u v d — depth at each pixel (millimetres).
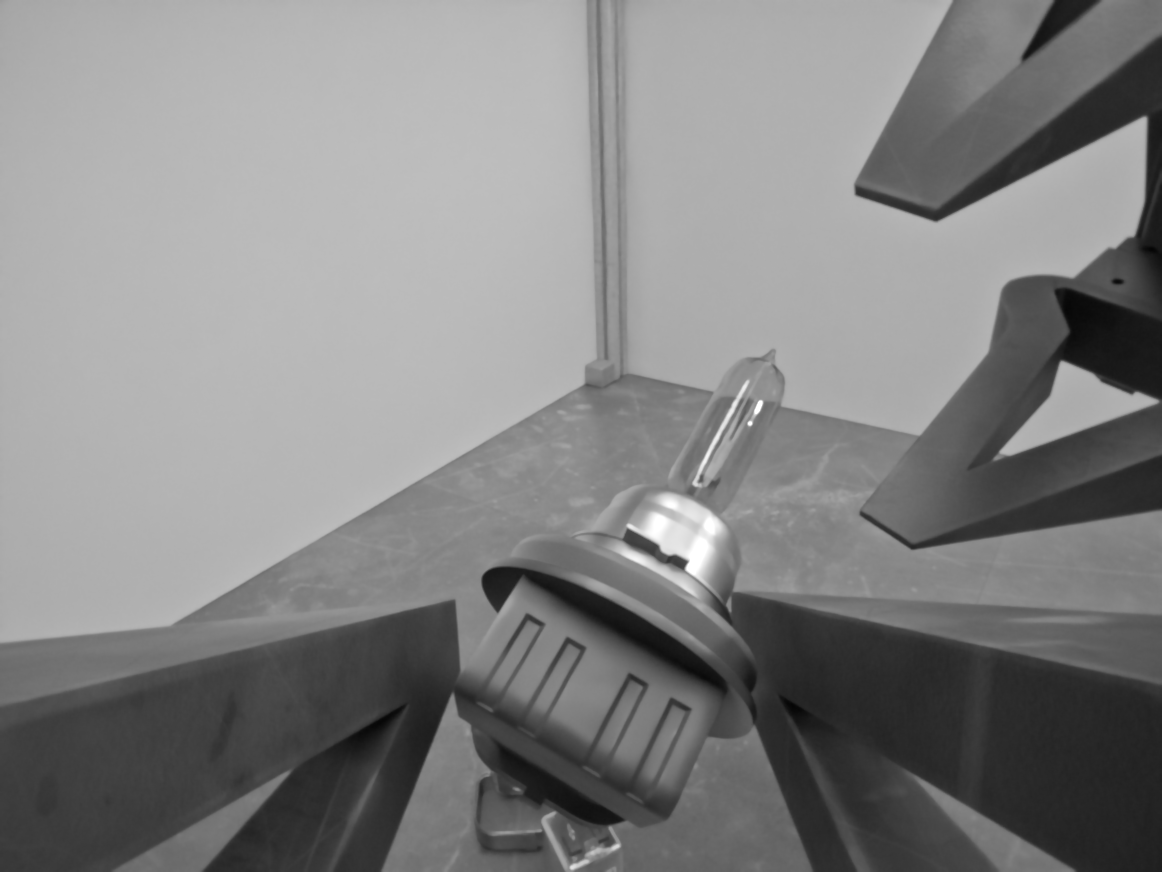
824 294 843
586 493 762
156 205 521
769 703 82
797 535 684
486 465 821
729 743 482
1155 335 144
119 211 503
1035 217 704
